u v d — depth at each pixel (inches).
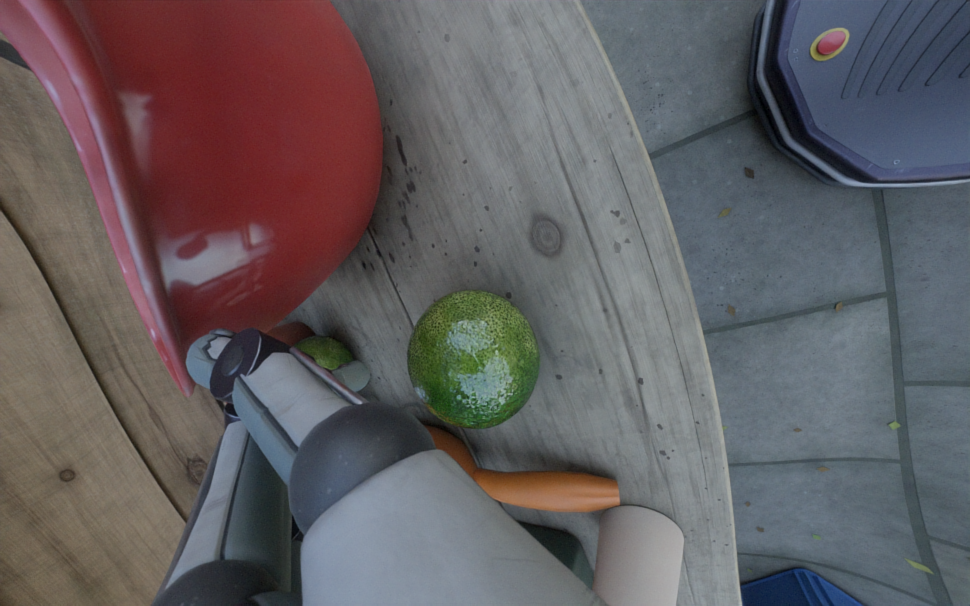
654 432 6.27
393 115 7.08
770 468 33.26
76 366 11.11
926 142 13.81
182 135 2.35
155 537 11.63
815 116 16.05
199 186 2.68
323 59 3.94
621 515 7.14
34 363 10.15
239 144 2.96
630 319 5.77
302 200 4.19
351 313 11.18
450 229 7.37
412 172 7.39
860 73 14.19
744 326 30.86
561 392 7.27
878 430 25.22
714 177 28.00
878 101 14.18
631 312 5.72
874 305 22.83
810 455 29.92
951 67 12.90
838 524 29.97
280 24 3.09
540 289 6.63
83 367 11.31
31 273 10.57
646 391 6.08
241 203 3.23
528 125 5.53
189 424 14.64
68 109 5.95
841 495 28.91
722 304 31.46
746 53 22.49
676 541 6.28
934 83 13.17
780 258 26.84
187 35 2.13
